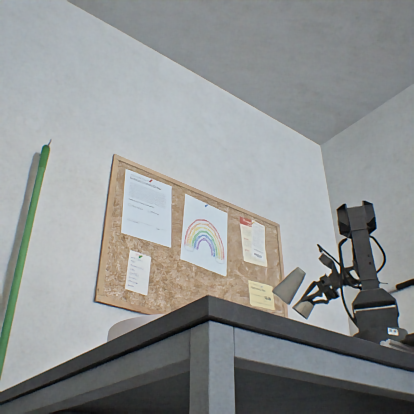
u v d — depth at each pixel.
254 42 2.300
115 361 0.731
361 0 2.096
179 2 2.118
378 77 2.480
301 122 2.774
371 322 1.082
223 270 1.961
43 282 1.482
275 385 0.891
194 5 2.131
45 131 1.735
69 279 1.541
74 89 1.911
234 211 2.165
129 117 2.033
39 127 1.727
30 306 1.424
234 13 2.164
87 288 1.566
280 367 0.621
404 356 0.789
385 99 2.612
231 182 2.262
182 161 2.116
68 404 0.864
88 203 1.714
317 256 2.426
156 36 2.275
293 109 2.685
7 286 1.408
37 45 1.892
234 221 2.135
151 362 0.649
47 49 1.915
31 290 1.447
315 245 2.457
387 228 2.349
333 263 1.604
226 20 2.196
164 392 0.951
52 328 1.436
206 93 2.453
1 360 1.243
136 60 2.227
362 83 2.516
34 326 1.405
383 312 1.085
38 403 0.922
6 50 1.786
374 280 1.141
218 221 2.071
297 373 0.648
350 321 2.343
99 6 2.137
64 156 1.739
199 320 0.583
